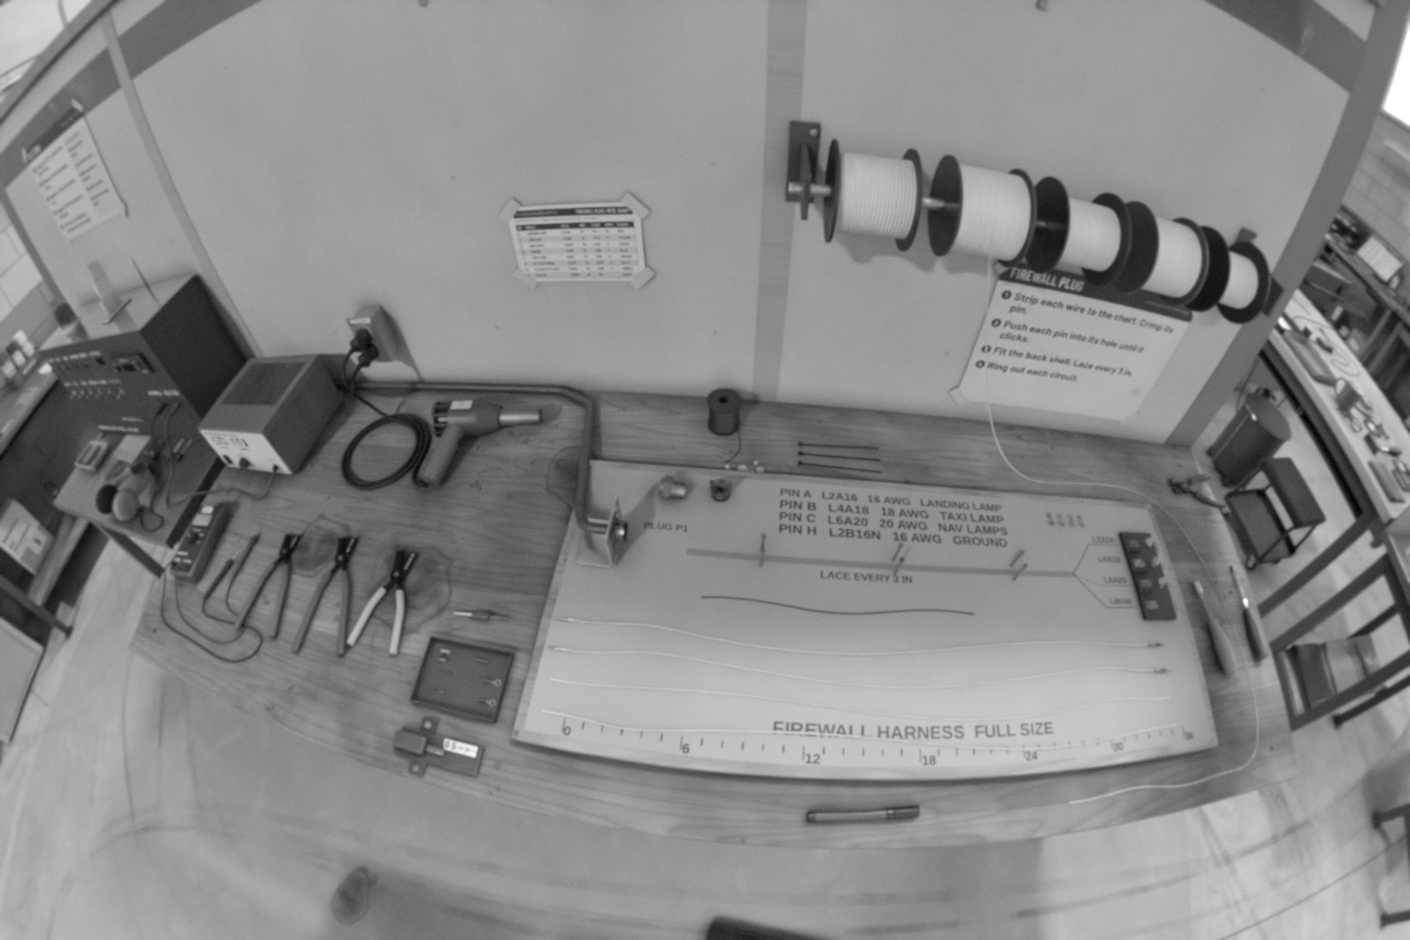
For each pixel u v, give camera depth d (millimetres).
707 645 723
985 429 982
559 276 868
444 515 888
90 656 1486
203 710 1431
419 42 562
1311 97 352
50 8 889
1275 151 445
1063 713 621
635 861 1257
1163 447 944
